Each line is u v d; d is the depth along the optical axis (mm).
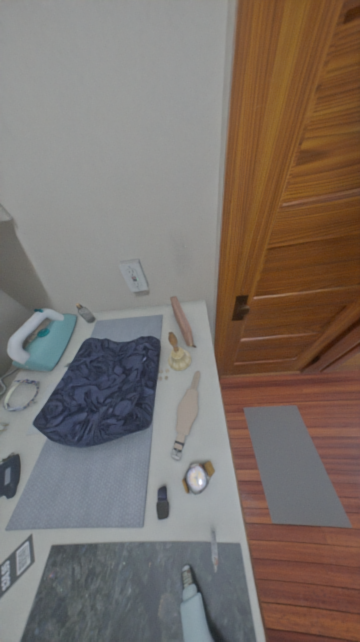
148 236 519
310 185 449
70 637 292
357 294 747
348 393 1303
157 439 433
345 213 494
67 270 607
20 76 316
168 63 306
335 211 489
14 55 303
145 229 503
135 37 290
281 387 1384
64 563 335
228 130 310
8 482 409
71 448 441
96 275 625
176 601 294
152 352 533
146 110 340
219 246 484
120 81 317
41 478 413
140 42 293
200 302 725
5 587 331
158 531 340
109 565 325
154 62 305
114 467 404
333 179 443
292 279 683
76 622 298
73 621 299
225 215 412
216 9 277
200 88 324
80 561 333
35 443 467
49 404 434
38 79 317
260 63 265
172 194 440
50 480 408
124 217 478
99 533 350
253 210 476
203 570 307
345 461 1081
